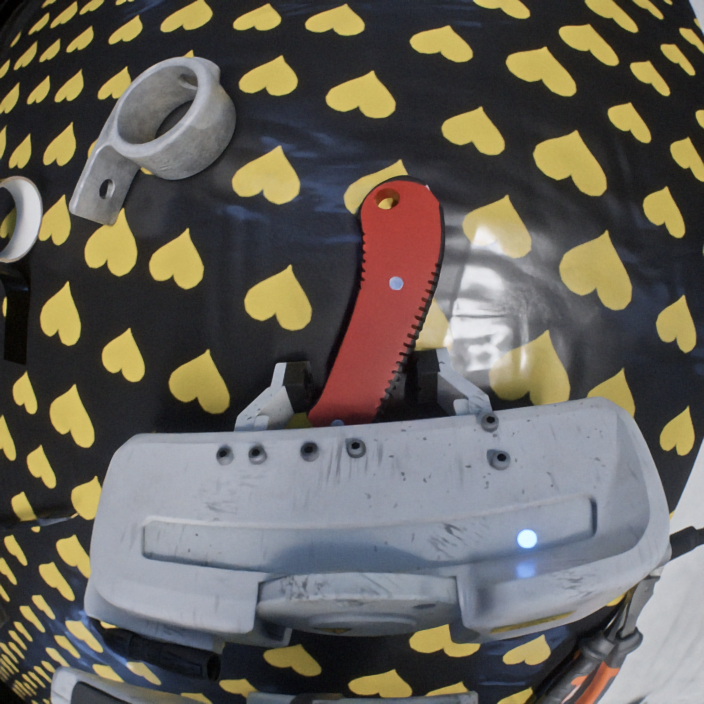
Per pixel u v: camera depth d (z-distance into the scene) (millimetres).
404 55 183
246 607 88
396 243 171
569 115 177
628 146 175
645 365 182
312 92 189
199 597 90
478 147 184
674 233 175
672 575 186
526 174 182
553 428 120
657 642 188
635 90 170
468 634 95
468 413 141
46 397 214
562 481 105
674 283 177
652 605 188
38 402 215
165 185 198
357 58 185
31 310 212
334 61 186
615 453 107
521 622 79
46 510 221
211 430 203
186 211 198
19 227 207
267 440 134
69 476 215
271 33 188
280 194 193
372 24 183
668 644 187
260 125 192
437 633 200
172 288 201
